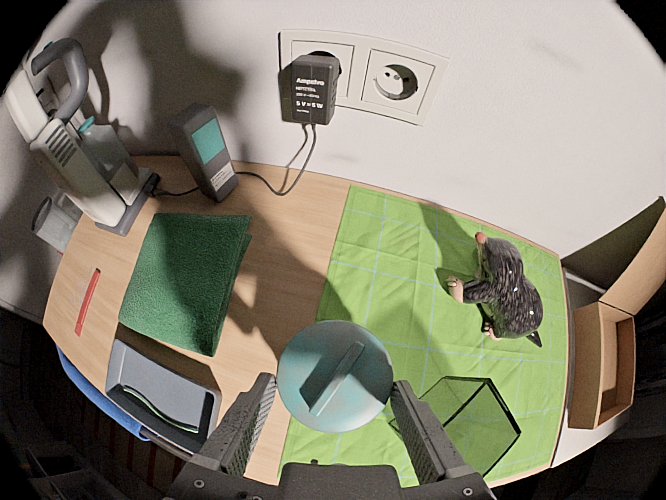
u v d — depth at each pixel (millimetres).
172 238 221
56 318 167
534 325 191
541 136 158
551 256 299
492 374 219
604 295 218
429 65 138
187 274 207
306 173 300
